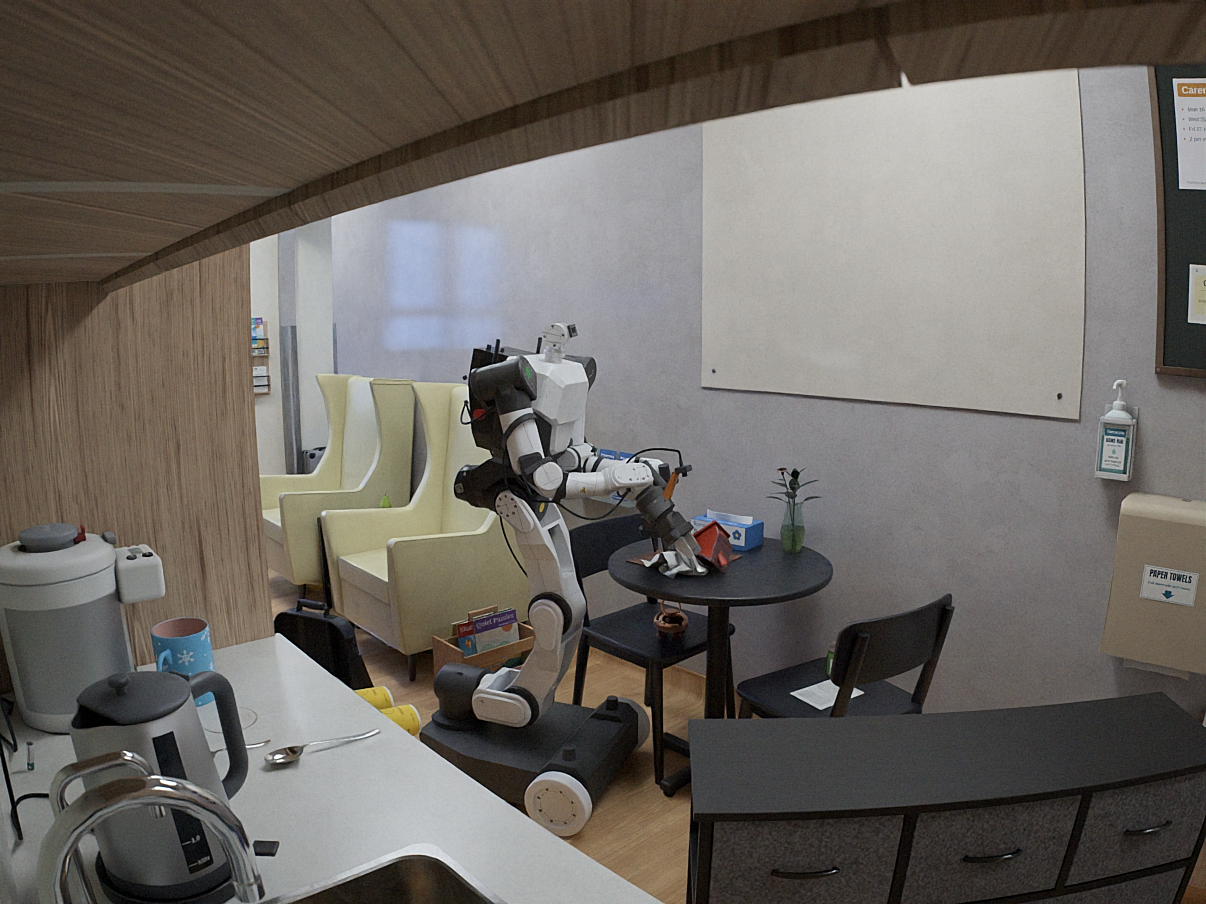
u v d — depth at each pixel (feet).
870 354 7.951
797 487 8.213
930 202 7.259
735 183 8.889
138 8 0.615
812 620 8.837
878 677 6.220
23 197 1.396
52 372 3.649
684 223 9.529
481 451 11.988
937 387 7.464
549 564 7.700
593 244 10.699
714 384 9.462
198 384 4.256
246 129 1.126
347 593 11.524
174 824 2.203
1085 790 3.598
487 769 7.654
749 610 9.478
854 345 8.072
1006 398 6.969
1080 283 6.324
